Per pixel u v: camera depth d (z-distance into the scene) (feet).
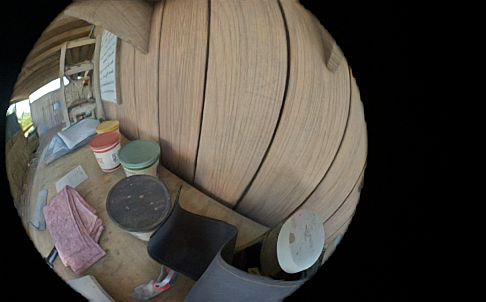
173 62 0.687
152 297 0.171
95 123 1.657
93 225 0.460
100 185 0.855
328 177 0.245
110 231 0.525
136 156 0.790
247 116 0.537
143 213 0.436
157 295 0.194
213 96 0.621
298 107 0.331
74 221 0.395
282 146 0.455
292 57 0.242
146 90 1.003
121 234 0.533
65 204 0.464
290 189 0.465
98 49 1.538
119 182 0.562
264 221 0.657
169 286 0.250
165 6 0.439
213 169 0.834
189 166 1.005
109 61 1.264
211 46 0.480
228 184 0.789
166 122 0.983
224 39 0.415
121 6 0.289
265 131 0.498
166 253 0.429
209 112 0.681
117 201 0.462
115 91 1.387
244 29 0.316
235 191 0.767
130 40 0.595
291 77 0.299
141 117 1.243
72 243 0.245
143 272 0.333
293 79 0.295
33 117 4.997
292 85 0.312
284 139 0.437
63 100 1.421
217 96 0.605
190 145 0.899
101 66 1.641
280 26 0.176
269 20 0.192
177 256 0.421
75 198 0.564
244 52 0.394
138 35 0.611
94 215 0.501
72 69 1.318
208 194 0.983
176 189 0.948
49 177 0.666
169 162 1.196
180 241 0.524
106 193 0.799
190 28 0.480
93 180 0.883
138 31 0.585
